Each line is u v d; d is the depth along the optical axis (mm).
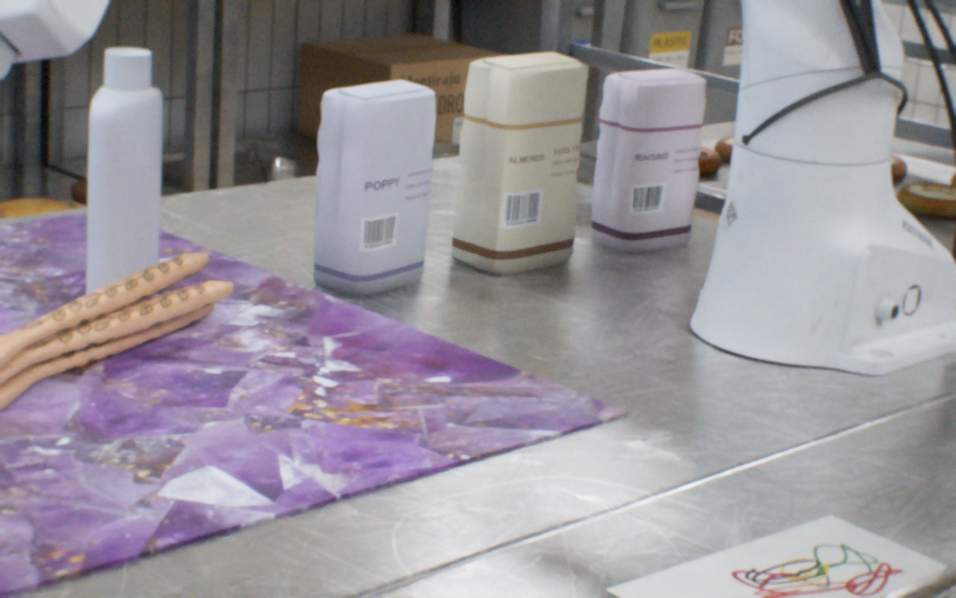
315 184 1747
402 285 1454
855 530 1060
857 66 1295
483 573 971
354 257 1410
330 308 1377
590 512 1058
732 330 1354
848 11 1278
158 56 4643
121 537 975
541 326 1381
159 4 4607
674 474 1122
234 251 1512
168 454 1087
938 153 2146
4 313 1311
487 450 1130
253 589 934
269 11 4847
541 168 1498
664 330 1394
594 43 4733
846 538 1048
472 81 1486
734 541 1034
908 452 1186
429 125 1432
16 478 1038
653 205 1594
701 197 1877
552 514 1051
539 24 5040
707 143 2163
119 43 4555
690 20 5383
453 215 1675
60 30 922
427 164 1442
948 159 2136
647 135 1569
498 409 1199
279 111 4953
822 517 1075
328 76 4815
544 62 1495
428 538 1008
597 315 1418
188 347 1270
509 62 1479
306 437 1128
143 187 1327
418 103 1418
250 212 1633
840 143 1309
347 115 1386
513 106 1464
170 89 4694
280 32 4889
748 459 1154
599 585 968
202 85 3890
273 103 4932
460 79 4819
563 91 1497
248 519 1008
